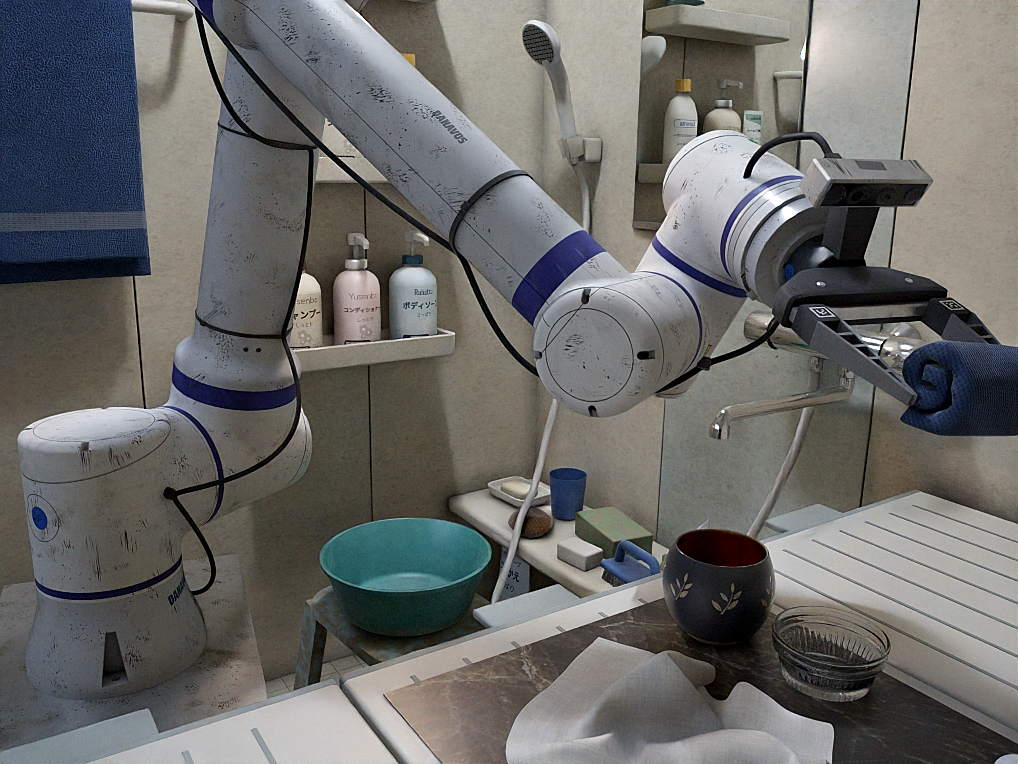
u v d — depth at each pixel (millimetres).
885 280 619
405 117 705
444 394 1719
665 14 1393
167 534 974
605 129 1559
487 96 1634
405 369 1659
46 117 1184
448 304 1681
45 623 944
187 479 989
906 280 621
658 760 559
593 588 1391
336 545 1443
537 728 616
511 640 739
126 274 1306
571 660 707
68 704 923
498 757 589
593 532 1521
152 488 944
